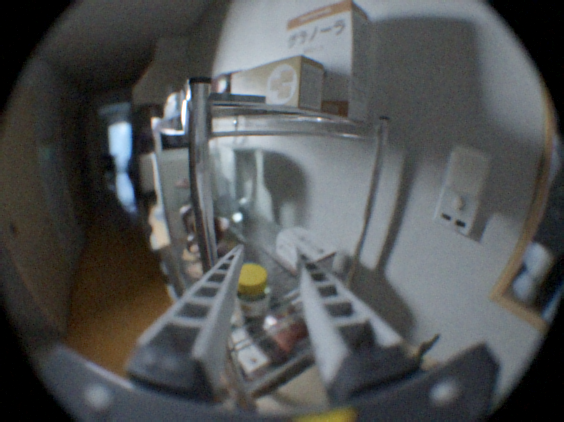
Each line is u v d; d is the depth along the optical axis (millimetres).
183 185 654
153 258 1966
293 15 429
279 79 234
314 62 214
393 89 310
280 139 630
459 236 267
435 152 281
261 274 334
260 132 185
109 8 445
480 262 230
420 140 300
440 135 264
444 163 272
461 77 188
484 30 93
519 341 110
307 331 558
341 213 500
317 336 71
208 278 98
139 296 1441
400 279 388
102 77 1640
